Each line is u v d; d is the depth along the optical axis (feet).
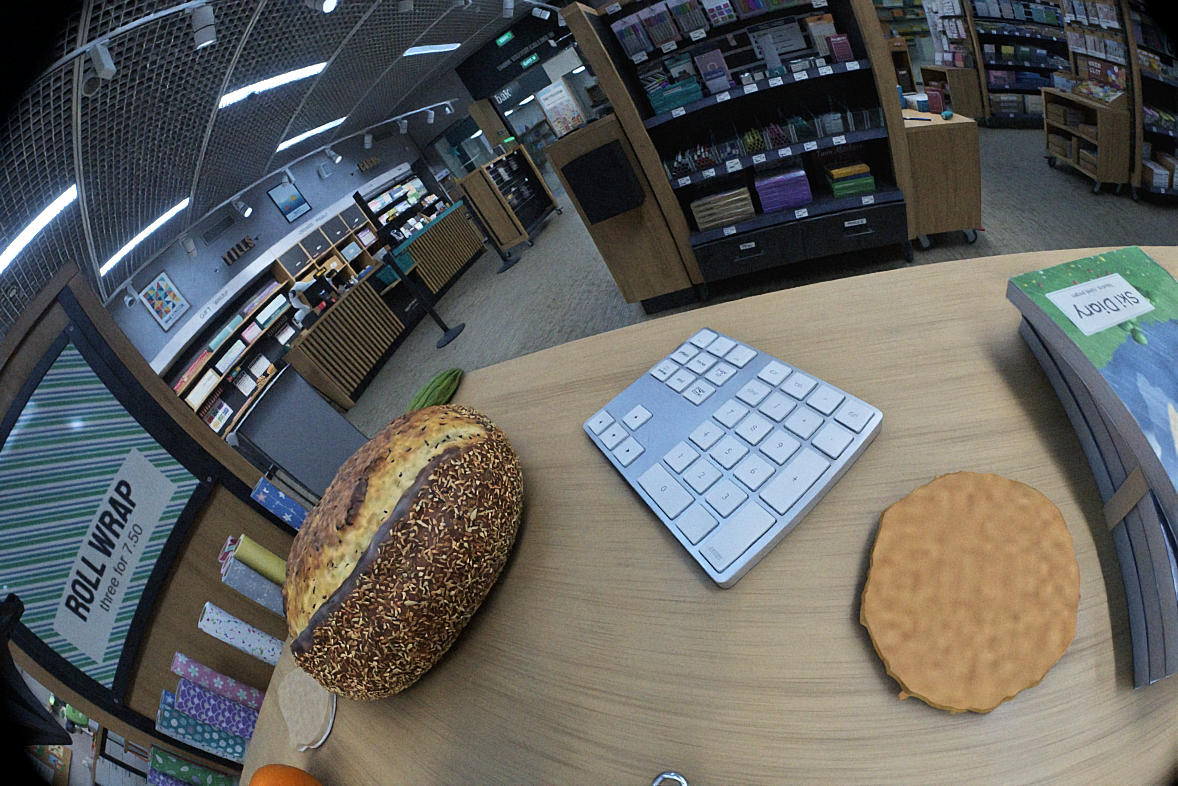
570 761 0.421
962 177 2.992
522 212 14.266
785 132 3.707
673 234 4.860
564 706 0.488
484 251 18.283
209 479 1.417
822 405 0.596
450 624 0.578
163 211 6.762
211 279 10.958
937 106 2.806
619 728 0.435
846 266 4.626
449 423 0.746
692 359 0.844
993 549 0.308
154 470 1.113
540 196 15.276
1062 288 0.325
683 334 0.986
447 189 18.682
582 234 11.505
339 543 0.567
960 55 4.614
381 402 10.067
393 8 7.690
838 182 3.633
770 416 0.637
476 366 8.062
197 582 1.243
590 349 1.154
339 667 0.474
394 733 0.544
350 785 0.469
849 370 0.659
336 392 11.183
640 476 0.686
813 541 0.498
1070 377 0.333
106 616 0.630
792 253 4.296
